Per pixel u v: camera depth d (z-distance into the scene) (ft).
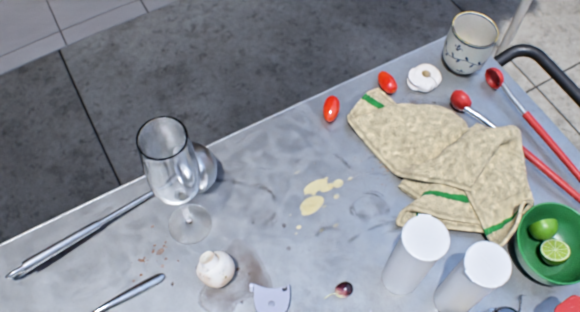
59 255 2.312
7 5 7.107
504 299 2.269
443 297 2.143
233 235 2.388
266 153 2.600
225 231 2.397
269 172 2.550
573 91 3.069
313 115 2.716
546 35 7.088
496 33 2.688
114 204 2.444
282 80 6.542
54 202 5.656
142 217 2.417
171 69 6.585
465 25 2.817
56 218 2.399
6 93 6.355
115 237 2.365
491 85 2.839
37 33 6.850
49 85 6.427
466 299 2.002
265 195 2.490
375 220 2.443
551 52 6.935
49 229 2.371
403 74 2.865
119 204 2.445
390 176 2.557
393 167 2.551
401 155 2.581
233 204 2.463
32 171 5.833
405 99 2.783
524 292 2.285
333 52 6.786
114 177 5.829
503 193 2.416
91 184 5.778
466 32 2.860
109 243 2.350
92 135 6.087
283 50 6.779
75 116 6.210
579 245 2.332
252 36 6.882
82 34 6.848
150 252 2.336
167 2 7.157
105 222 2.343
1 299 2.200
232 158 2.581
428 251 1.897
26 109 6.244
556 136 2.700
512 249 2.386
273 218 2.434
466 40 2.900
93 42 6.782
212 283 2.174
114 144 6.036
